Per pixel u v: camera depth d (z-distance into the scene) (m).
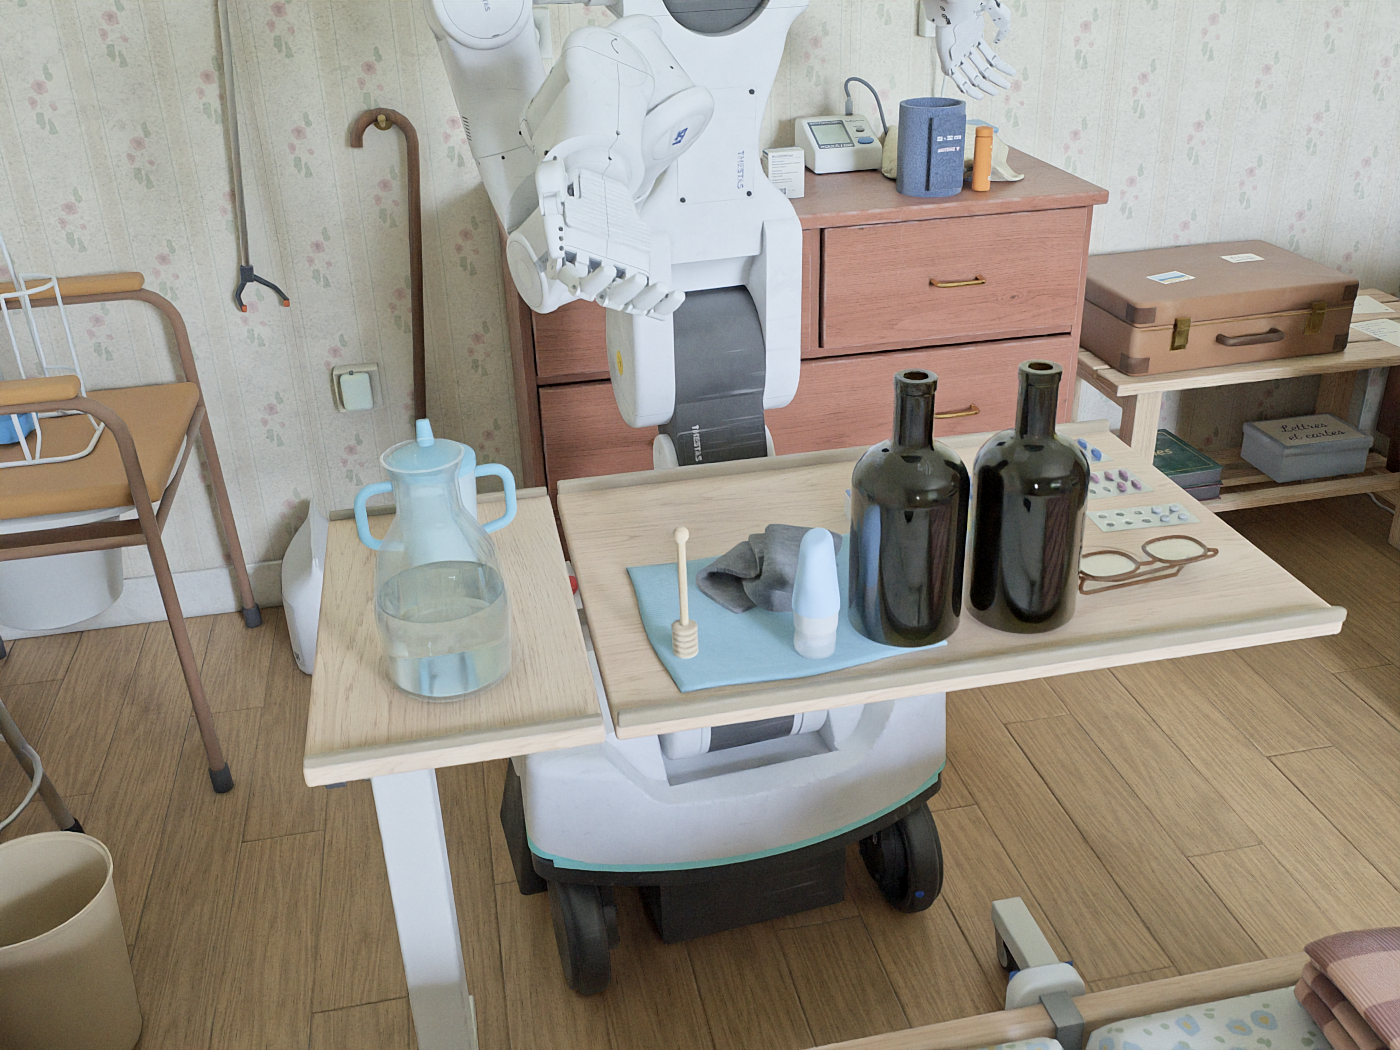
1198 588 1.098
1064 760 2.108
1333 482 2.673
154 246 2.284
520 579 1.145
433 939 1.209
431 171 2.326
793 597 1.001
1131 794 2.028
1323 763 2.083
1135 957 1.731
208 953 1.785
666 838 1.558
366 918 1.835
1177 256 2.576
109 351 2.346
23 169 2.187
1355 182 2.722
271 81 2.207
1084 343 2.520
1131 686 2.288
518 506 1.275
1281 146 2.651
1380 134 2.685
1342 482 2.672
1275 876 1.859
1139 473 1.302
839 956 1.747
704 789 1.564
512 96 1.261
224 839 1.994
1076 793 2.034
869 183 2.212
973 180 2.135
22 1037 1.525
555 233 0.881
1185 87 2.552
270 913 1.850
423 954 1.215
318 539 2.384
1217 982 1.069
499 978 1.730
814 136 2.292
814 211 2.049
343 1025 1.667
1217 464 2.609
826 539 0.977
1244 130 2.618
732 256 1.434
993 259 2.141
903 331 2.164
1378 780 2.041
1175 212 2.666
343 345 2.430
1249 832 1.943
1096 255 2.671
